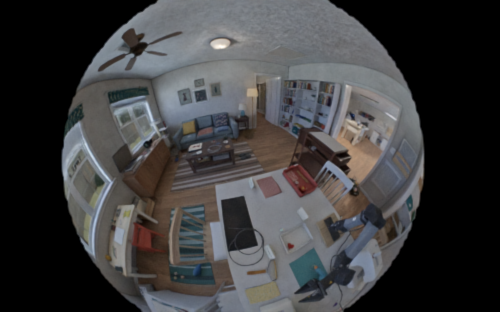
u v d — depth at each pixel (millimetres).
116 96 542
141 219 1013
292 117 2931
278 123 3846
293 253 374
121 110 800
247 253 414
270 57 1758
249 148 2577
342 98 1229
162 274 436
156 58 721
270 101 3682
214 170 2004
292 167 887
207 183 1742
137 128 1409
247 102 3005
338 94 1241
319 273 192
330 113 1542
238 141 2913
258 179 858
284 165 2017
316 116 2059
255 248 435
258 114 5490
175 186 1676
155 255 630
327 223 445
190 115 2746
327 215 509
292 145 2634
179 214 513
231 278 598
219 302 205
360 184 1189
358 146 2599
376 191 746
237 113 3179
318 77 1567
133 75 735
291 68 2257
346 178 595
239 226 552
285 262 340
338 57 631
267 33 676
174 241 363
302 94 2339
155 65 938
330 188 1415
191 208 1338
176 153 2581
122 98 697
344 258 126
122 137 920
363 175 1432
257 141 2861
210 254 568
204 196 1529
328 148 924
